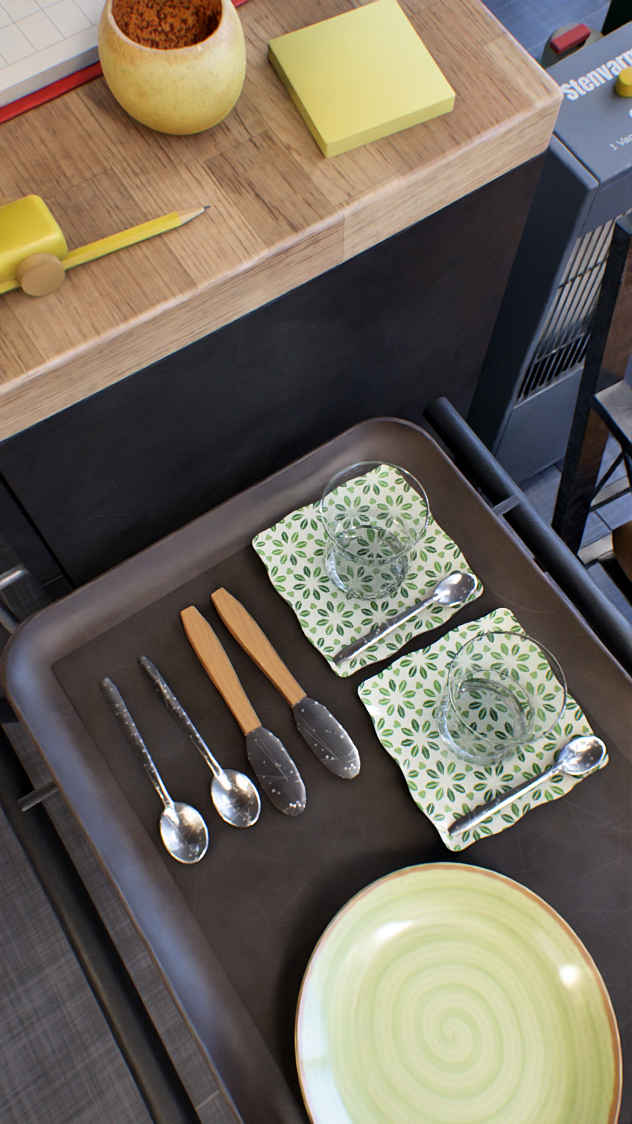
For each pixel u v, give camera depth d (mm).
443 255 590
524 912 544
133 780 592
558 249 928
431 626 620
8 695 594
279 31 542
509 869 574
